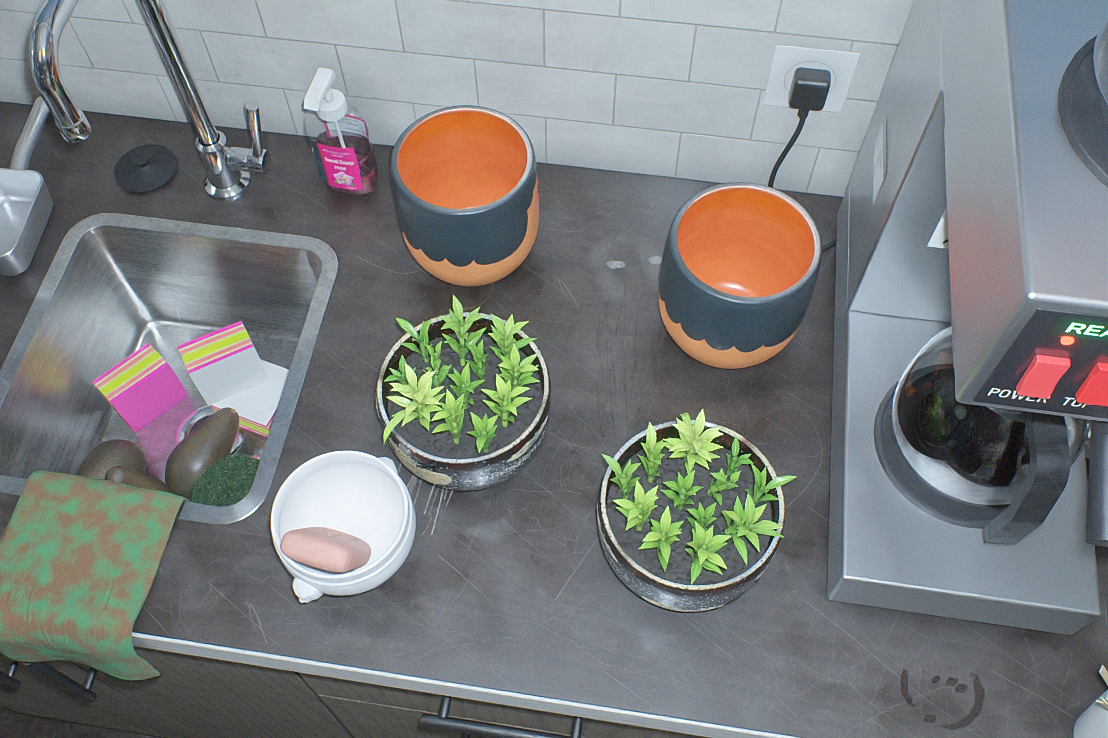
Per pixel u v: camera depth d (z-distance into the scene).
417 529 1.003
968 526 0.916
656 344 1.103
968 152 0.683
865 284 0.990
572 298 1.133
